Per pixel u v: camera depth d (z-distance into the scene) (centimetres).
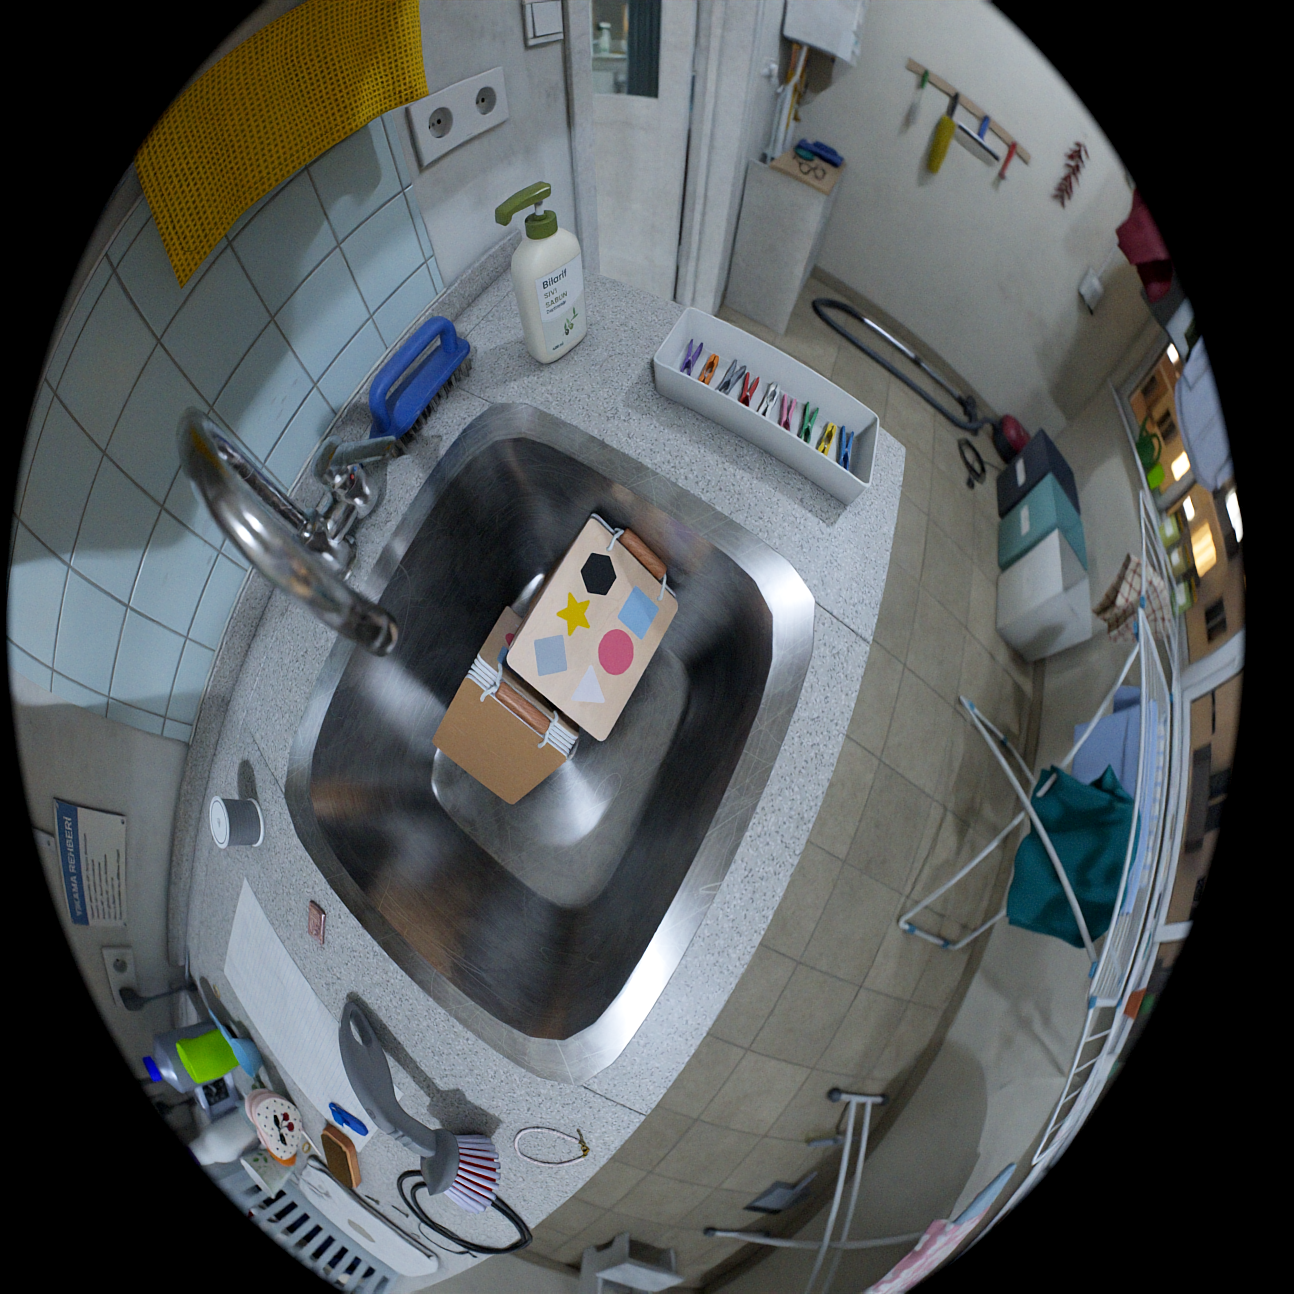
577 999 30.5
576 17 22.9
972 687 121.4
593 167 51.0
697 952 27.6
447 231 37.4
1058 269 61.1
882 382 162.4
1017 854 58.4
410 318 40.0
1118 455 65.4
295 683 33.2
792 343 165.8
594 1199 67.6
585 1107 22.9
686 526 37.4
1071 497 103.5
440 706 52.6
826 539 37.3
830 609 35.4
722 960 27.4
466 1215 15.3
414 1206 14.1
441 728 43.8
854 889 104.7
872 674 123.9
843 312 177.2
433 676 49.3
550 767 42.5
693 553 39.8
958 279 120.5
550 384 42.4
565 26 23.9
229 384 20.8
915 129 73.8
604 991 28.9
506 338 44.9
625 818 52.4
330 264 25.3
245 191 9.8
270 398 26.6
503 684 37.6
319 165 16.4
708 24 52.2
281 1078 17.9
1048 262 64.5
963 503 144.6
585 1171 20.0
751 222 128.2
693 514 37.6
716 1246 51.6
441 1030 24.7
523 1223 15.7
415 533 37.3
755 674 37.1
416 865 38.3
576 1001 30.3
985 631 127.5
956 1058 61.5
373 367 38.4
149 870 16.3
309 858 28.4
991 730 116.1
